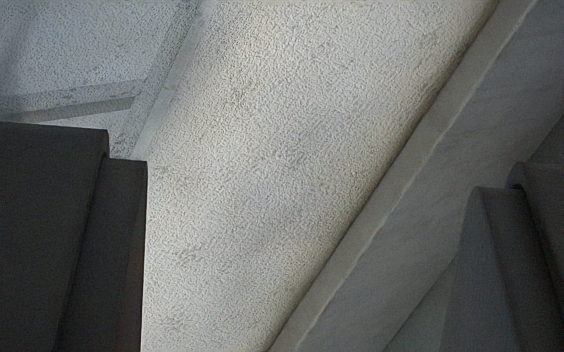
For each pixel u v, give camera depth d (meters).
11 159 0.058
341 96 0.520
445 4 0.507
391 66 0.522
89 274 0.054
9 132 0.060
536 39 0.527
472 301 0.062
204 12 0.432
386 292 0.658
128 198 0.059
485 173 0.607
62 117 0.435
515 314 0.054
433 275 0.675
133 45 0.423
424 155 0.562
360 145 0.561
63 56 0.408
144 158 0.479
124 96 0.449
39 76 0.410
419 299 0.692
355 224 0.604
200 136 0.488
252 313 0.640
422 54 0.528
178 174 0.501
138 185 0.060
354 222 0.605
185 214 0.528
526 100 0.568
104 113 0.445
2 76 0.401
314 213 0.589
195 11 0.432
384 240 0.605
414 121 0.570
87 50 0.412
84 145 0.060
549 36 0.531
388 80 0.530
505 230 0.059
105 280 0.053
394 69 0.525
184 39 0.441
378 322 0.686
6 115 0.422
